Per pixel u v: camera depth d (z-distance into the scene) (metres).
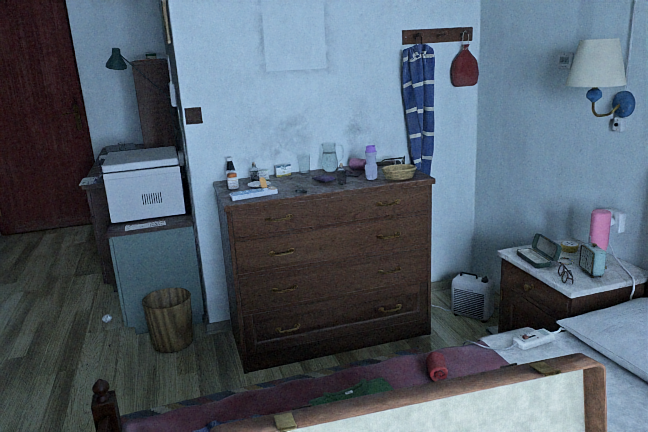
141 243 2.874
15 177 4.769
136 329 3.010
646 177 2.060
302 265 2.535
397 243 2.651
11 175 4.755
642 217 2.102
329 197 2.461
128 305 2.945
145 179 2.931
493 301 2.960
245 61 2.665
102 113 4.586
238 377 2.579
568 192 2.477
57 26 4.549
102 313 3.293
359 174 2.732
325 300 2.621
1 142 4.663
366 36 2.808
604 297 2.013
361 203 2.535
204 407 1.556
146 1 4.453
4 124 4.632
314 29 2.720
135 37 4.502
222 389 2.495
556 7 2.392
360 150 2.971
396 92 2.941
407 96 2.893
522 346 1.721
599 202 2.305
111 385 2.570
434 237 3.263
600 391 0.806
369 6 2.770
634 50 2.035
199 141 2.707
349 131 2.922
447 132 3.097
